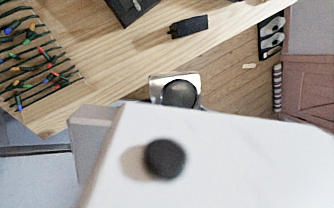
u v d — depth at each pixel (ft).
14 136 2.306
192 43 0.999
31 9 0.631
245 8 1.033
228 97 4.746
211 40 1.040
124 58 0.885
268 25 3.986
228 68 4.271
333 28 3.385
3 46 0.637
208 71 4.058
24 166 1.208
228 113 5.060
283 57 4.732
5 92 0.704
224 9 0.982
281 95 5.631
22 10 0.614
